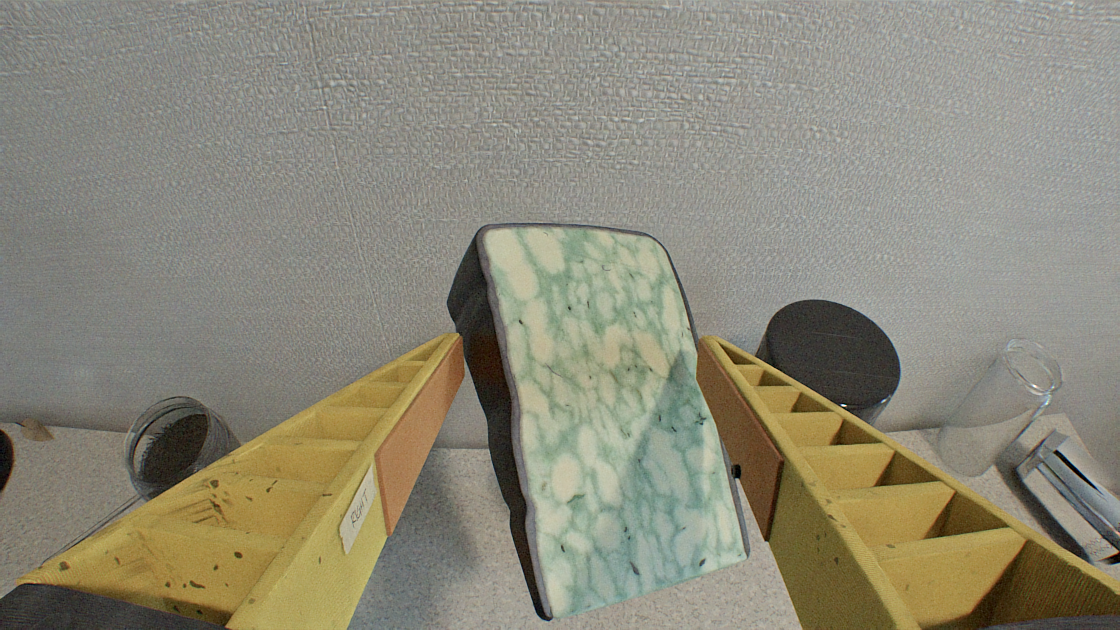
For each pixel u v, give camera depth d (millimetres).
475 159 307
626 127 295
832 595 69
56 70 243
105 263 345
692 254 358
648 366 167
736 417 122
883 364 313
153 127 276
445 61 266
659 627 392
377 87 274
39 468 452
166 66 252
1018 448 487
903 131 292
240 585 69
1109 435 585
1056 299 393
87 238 328
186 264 351
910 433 507
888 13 243
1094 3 229
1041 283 379
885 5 240
